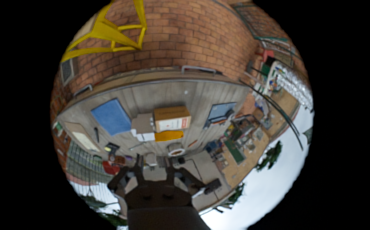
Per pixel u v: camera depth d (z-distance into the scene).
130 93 0.177
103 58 0.447
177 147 0.422
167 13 0.348
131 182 0.471
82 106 0.108
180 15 0.404
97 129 0.191
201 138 0.535
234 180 2.109
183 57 0.879
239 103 0.407
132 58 0.663
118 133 0.240
